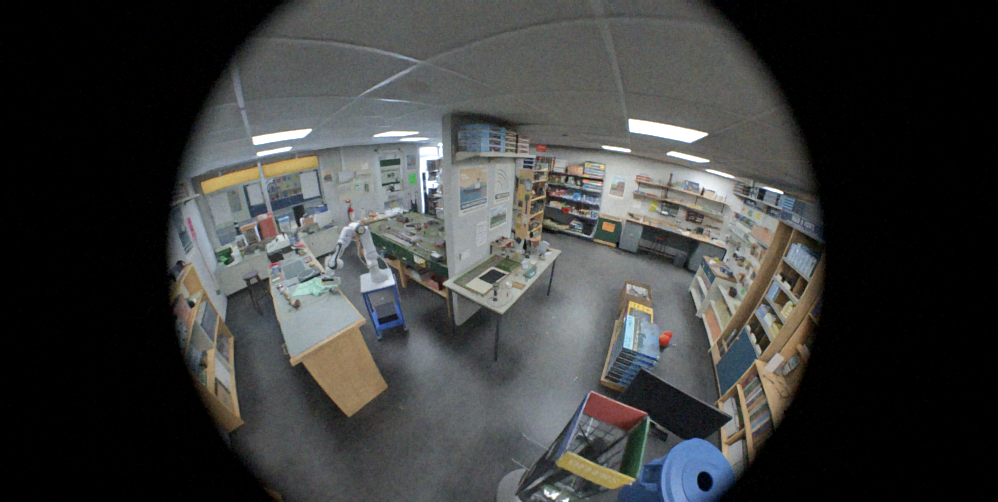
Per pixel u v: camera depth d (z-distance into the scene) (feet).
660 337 7.608
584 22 1.046
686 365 6.524
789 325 2.827
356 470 3.483
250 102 1.566
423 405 5.630
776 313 3.697
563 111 4.378
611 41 1.219
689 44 0.869
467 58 1.906
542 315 9.712
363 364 5.040
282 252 7.524
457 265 7.707
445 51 1.703
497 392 6.248
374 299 10.047
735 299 6.730
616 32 1.078
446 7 0.976
